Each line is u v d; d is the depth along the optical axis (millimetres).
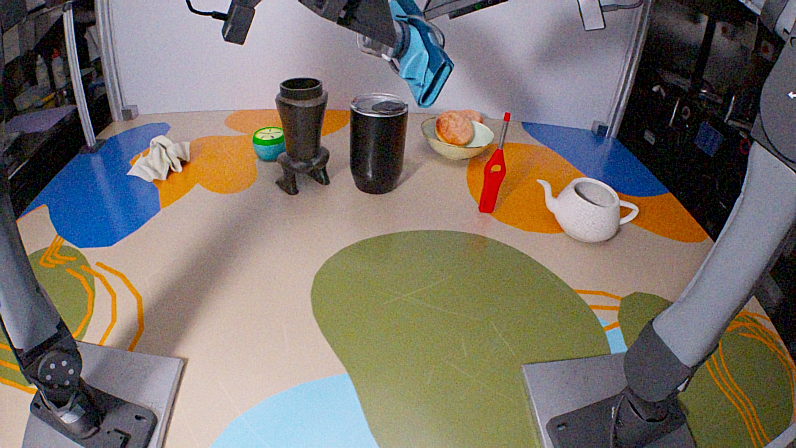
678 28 2331
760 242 196
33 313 217
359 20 400
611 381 421
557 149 972
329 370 432
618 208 626
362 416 389
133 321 444
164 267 530
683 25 2310
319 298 519
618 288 573
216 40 893
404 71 441
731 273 221
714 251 240
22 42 1043
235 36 360
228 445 341
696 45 2401
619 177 887
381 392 415
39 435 264
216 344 440
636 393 319
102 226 586
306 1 402
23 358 208
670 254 655
